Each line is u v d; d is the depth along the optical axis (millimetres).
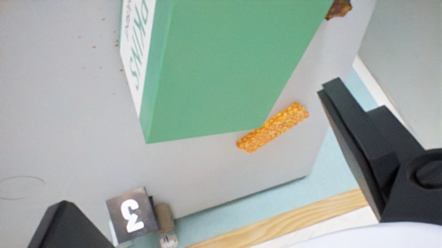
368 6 461
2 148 462
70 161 530
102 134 503
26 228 654
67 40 363
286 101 582
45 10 330
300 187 908
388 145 77
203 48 252
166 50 243
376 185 81
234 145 646
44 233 114
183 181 699
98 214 699
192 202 796
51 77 394
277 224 854
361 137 83
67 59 382
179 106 296
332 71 554
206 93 293
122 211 656
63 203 129
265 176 806
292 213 865
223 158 673
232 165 709
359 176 92
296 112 590
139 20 288
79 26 354
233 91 303
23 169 511
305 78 547
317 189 903
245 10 236
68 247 118
